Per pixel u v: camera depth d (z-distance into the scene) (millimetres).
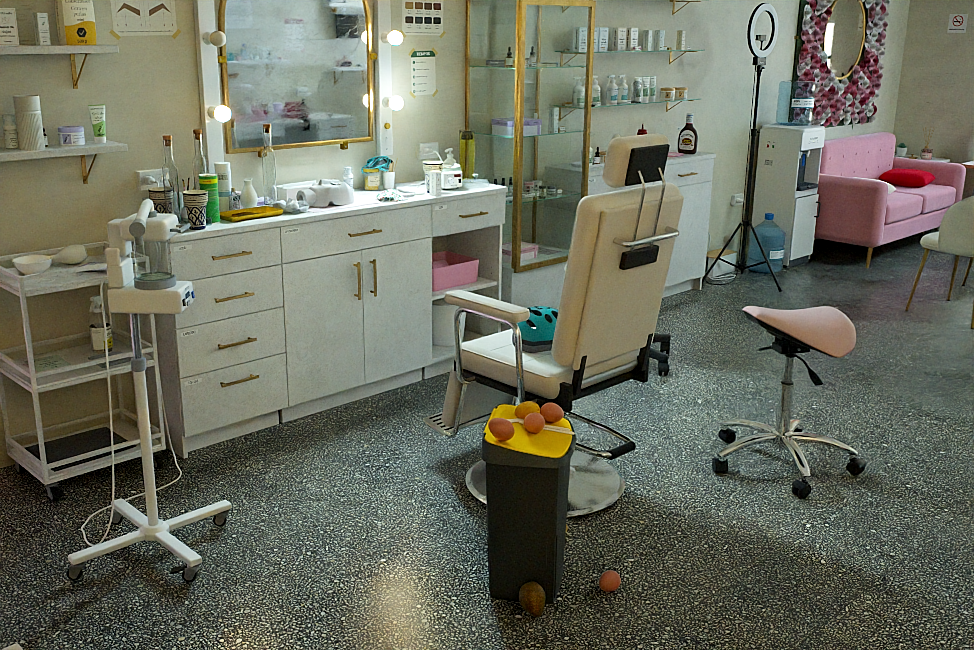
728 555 3152
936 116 8068
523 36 4575
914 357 5054
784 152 6694
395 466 3748
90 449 3618
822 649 2685
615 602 2889
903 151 8175
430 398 4425
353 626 2759
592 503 3429
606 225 2954
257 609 2833
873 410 4353
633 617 2818
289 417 4155
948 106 7987
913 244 7659
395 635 2722
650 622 2795
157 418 3889
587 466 3683
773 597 2925
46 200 3600
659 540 3238
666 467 3769
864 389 4602
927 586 2993
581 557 3129
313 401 4226
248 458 3800
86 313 3795
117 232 2807
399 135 4671
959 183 7580
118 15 3636
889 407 4389
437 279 4607
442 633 2733
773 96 6903
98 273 3430
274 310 3910
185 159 3943
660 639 2719
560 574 2924
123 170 3776
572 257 3018
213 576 2997
